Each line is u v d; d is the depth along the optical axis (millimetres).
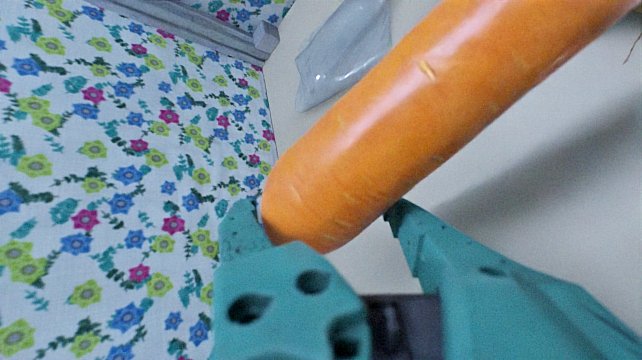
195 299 250
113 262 222
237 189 321
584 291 50
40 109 228
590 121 146
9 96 218
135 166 259
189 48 352
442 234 79
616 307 135
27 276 189
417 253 83
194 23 336
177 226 263
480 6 54
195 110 324
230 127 348
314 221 82
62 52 255
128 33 305
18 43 235
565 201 152
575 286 51
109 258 221
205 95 341
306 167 80
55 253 202
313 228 84
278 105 387
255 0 355
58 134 230
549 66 56
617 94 139
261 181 348
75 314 197
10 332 175
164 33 336
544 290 50
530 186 164
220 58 380
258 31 386
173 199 270
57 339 187
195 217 278
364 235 258
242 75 396
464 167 193
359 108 70
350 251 270
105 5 294
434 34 59
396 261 231
